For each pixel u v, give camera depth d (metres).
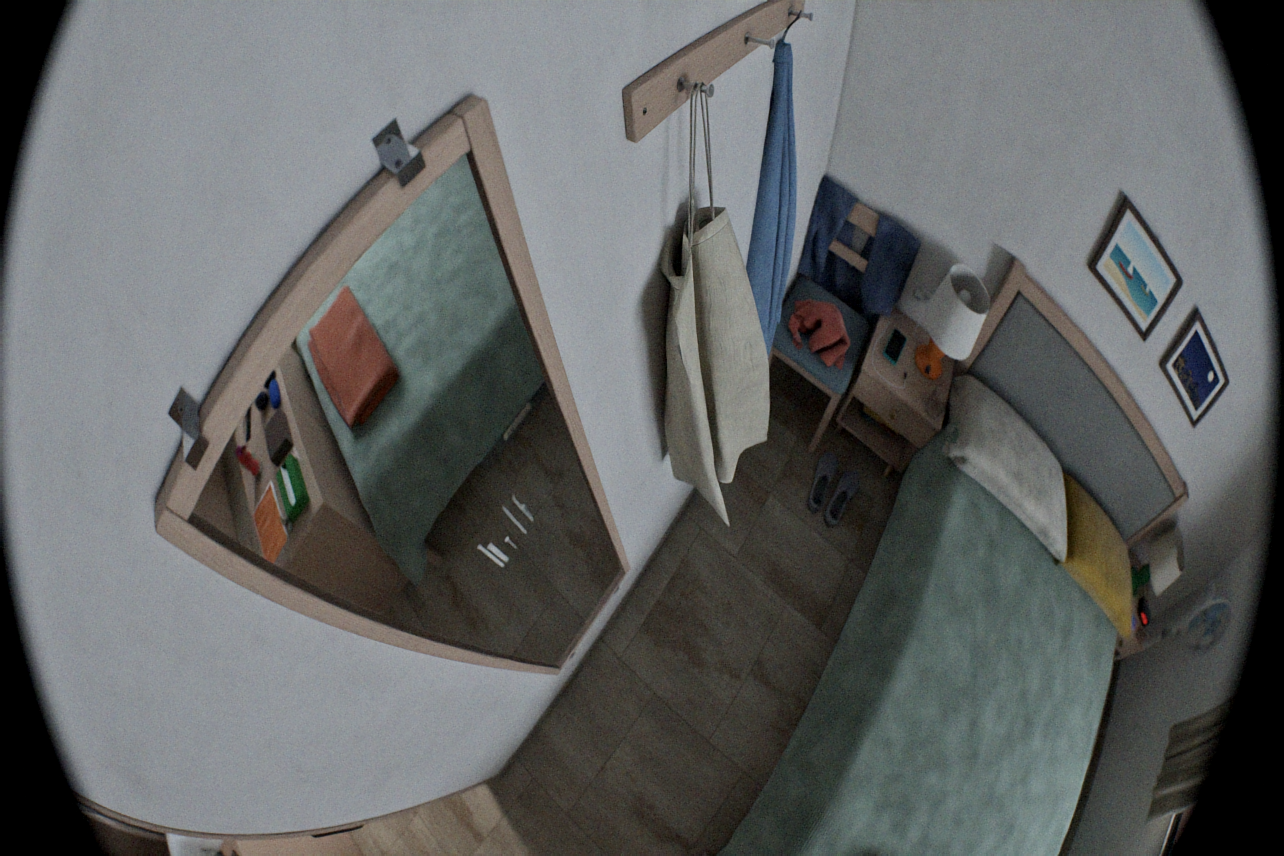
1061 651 0.831
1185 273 0.354
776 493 1.879
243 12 0.114
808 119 1.065
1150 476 0.686
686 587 1.736
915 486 1.403
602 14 0.362
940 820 0.732
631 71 0.439
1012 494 1.055
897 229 1.376
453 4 0.241
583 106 0.409
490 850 1.246
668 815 1.313
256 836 0.283
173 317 0.147
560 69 0.360
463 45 0.268
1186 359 0.422
